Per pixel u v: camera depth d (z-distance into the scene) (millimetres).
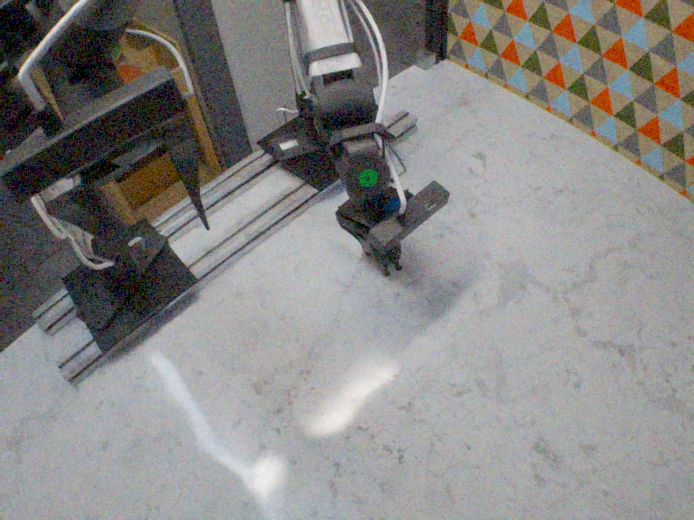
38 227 2096
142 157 2109
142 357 765
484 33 1033
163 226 871
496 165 950
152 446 677
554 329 737
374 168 594
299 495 627
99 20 269
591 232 839
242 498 628
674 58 715
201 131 1704
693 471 575
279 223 885
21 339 799
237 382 731
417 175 948
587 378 685
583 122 979
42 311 784
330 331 770
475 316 764
